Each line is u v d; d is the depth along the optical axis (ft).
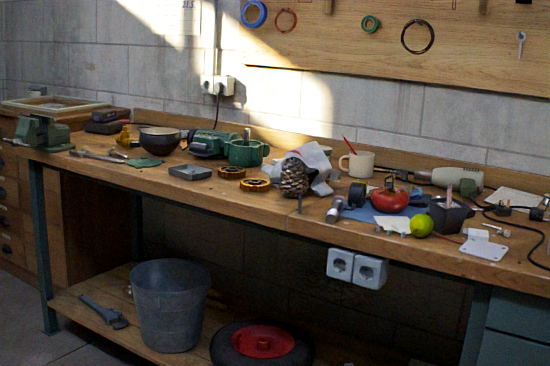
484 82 5.837
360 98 6.788
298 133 7.175
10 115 8.324
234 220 5.350
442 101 6.232
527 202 5.364
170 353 6.600
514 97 5.767
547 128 5.629
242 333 6.743
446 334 6.727
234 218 5.345
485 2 5.535
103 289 8.109
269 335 6.824
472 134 6.111
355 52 6.615
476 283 4.115
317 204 5.089
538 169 5.760
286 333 6.746
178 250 9.068
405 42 6.247
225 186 5.517
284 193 5.190
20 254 9.089
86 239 8.592
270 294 8.157
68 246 8.300
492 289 4.052
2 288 8.984
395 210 4.840
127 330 7.042
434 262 4.113
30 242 8.811
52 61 10.037
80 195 8.346
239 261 8.363
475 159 6.138
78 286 8.136
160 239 9.241
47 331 7.765
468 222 4.756
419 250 4.164
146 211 9.300
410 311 6.953
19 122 6.429
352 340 7.092
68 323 8.108
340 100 6.943
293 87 7.288
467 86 5.952
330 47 6.784
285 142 7.288
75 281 8.524
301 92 7.241
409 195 5.180
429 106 6.330
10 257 9.323
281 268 7.958
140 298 6.403
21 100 8.818
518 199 5.439
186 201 5.403
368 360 6.511
